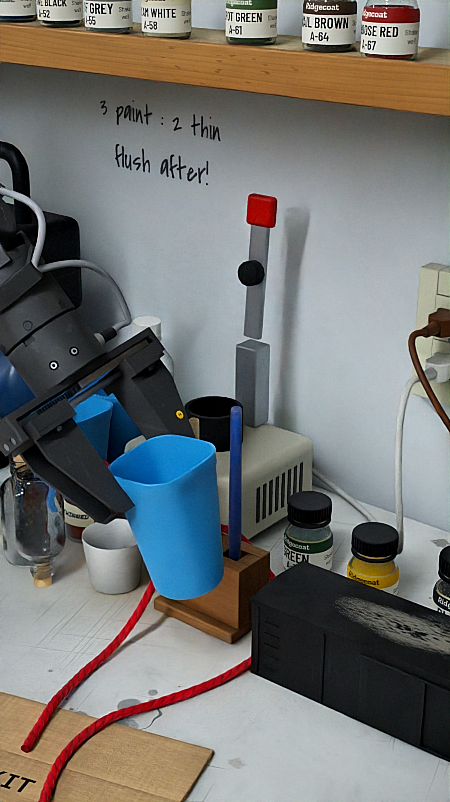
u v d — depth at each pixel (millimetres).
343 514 1079
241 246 1118
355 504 1087
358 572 916
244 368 1055
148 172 1164
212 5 1056
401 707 774
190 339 1196
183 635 898
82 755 764
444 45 928
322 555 963
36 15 1170
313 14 879
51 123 1229
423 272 978
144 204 1180
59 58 969
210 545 800
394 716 780
